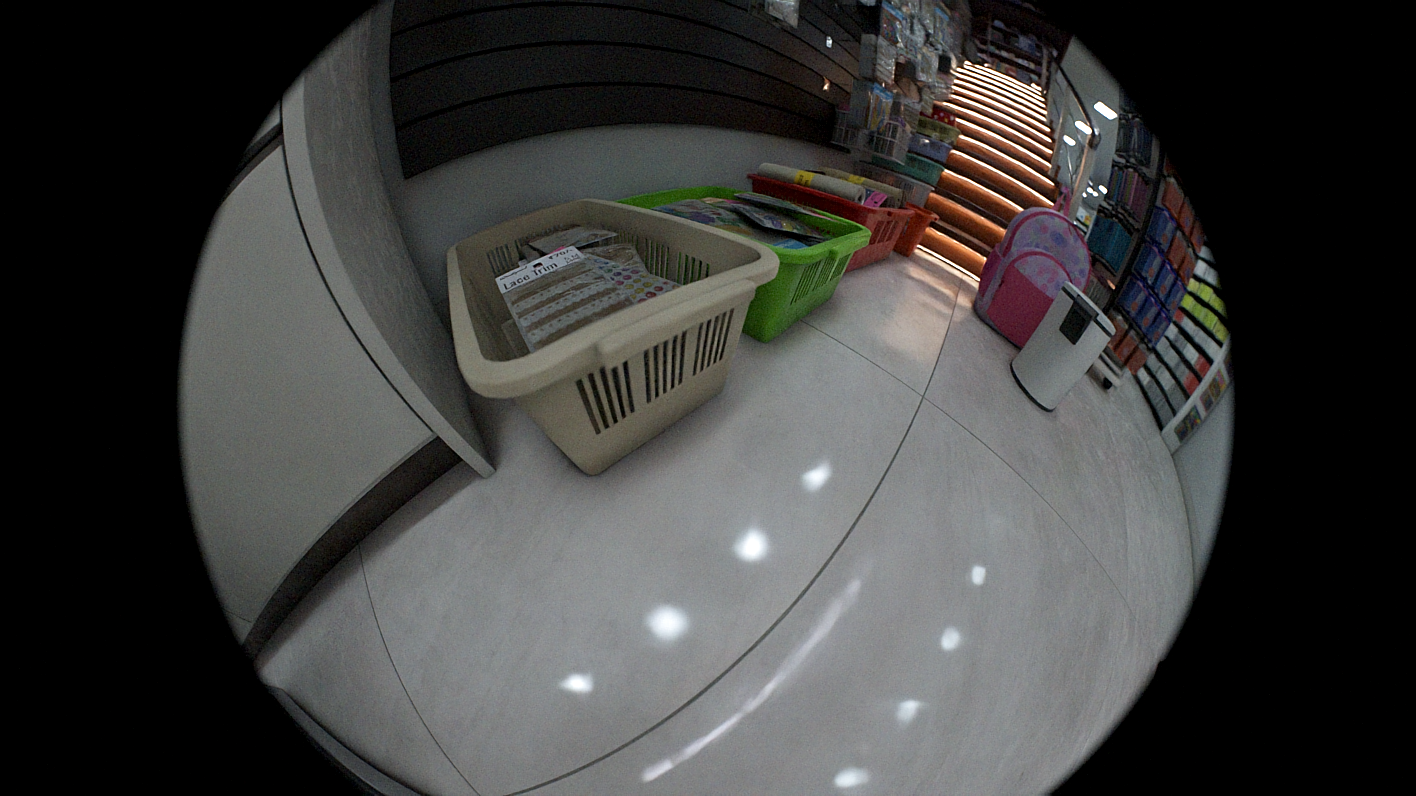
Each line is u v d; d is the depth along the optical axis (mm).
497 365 140
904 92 828
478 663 153
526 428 337
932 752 84
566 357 148
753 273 216
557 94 278
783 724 145
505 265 420
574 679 166
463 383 383
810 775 101
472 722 104
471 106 198
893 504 287
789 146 741
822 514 283
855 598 223
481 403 359
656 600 225
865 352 461
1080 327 254
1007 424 368
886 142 669
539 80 236
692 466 317
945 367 455
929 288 706
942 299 668
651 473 309
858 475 312
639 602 222
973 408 390
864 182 672
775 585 236
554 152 375
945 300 668
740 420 359
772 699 164
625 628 205
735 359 431
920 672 159
